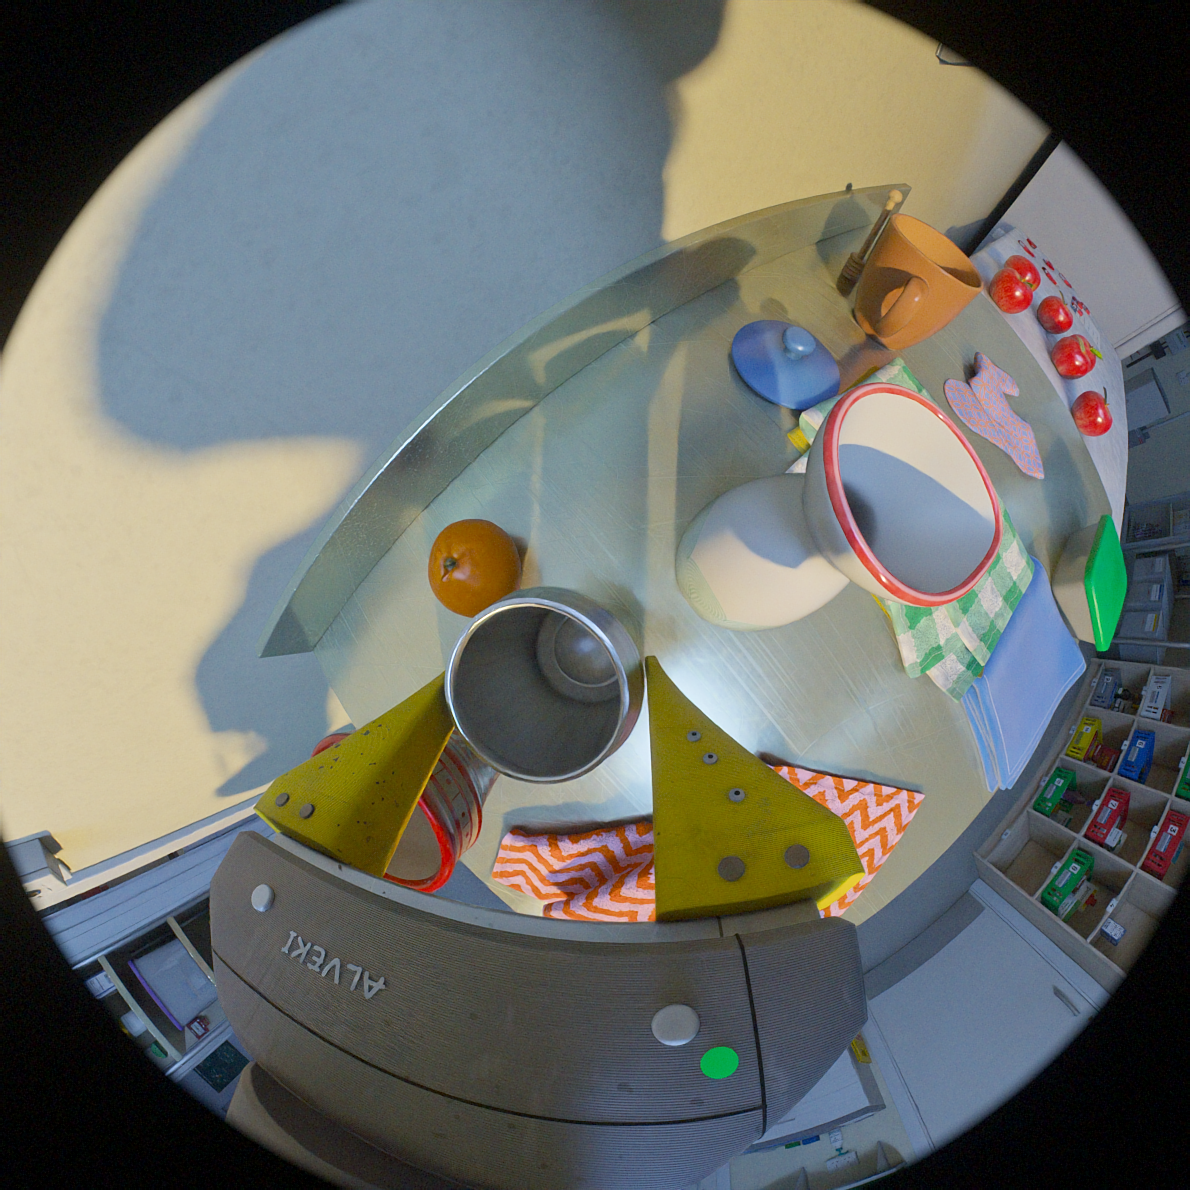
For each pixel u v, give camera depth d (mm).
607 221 117
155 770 120
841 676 188
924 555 59
